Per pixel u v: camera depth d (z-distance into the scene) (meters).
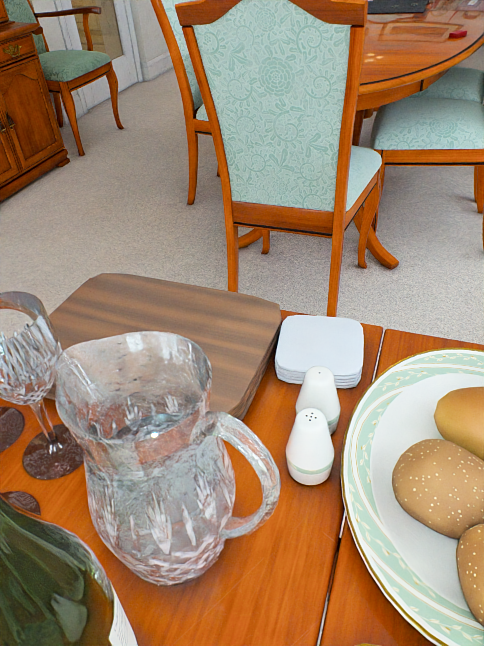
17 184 2.804
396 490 0.437
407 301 1.888
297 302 1.924
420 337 0.630
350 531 0.442
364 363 0.600
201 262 2.185
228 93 1.353
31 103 2.810
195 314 0.643
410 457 0.442
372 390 0.534
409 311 1.842
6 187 2.735
